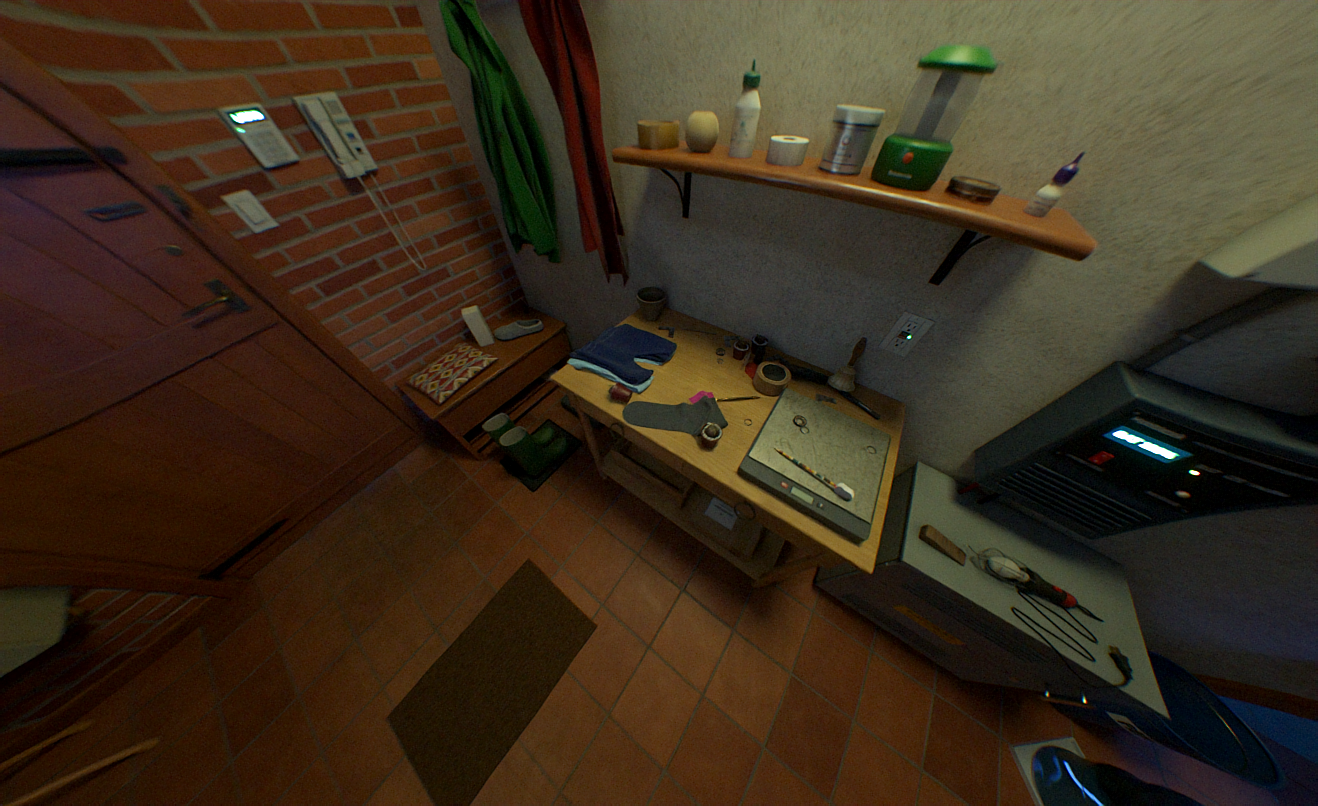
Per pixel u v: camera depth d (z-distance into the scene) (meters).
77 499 0.765
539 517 1.427
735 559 1.153
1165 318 0.411
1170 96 0.305
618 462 1.382
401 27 0.864
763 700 0.984
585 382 0.900
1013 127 0.398
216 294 0.827
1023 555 0.707
